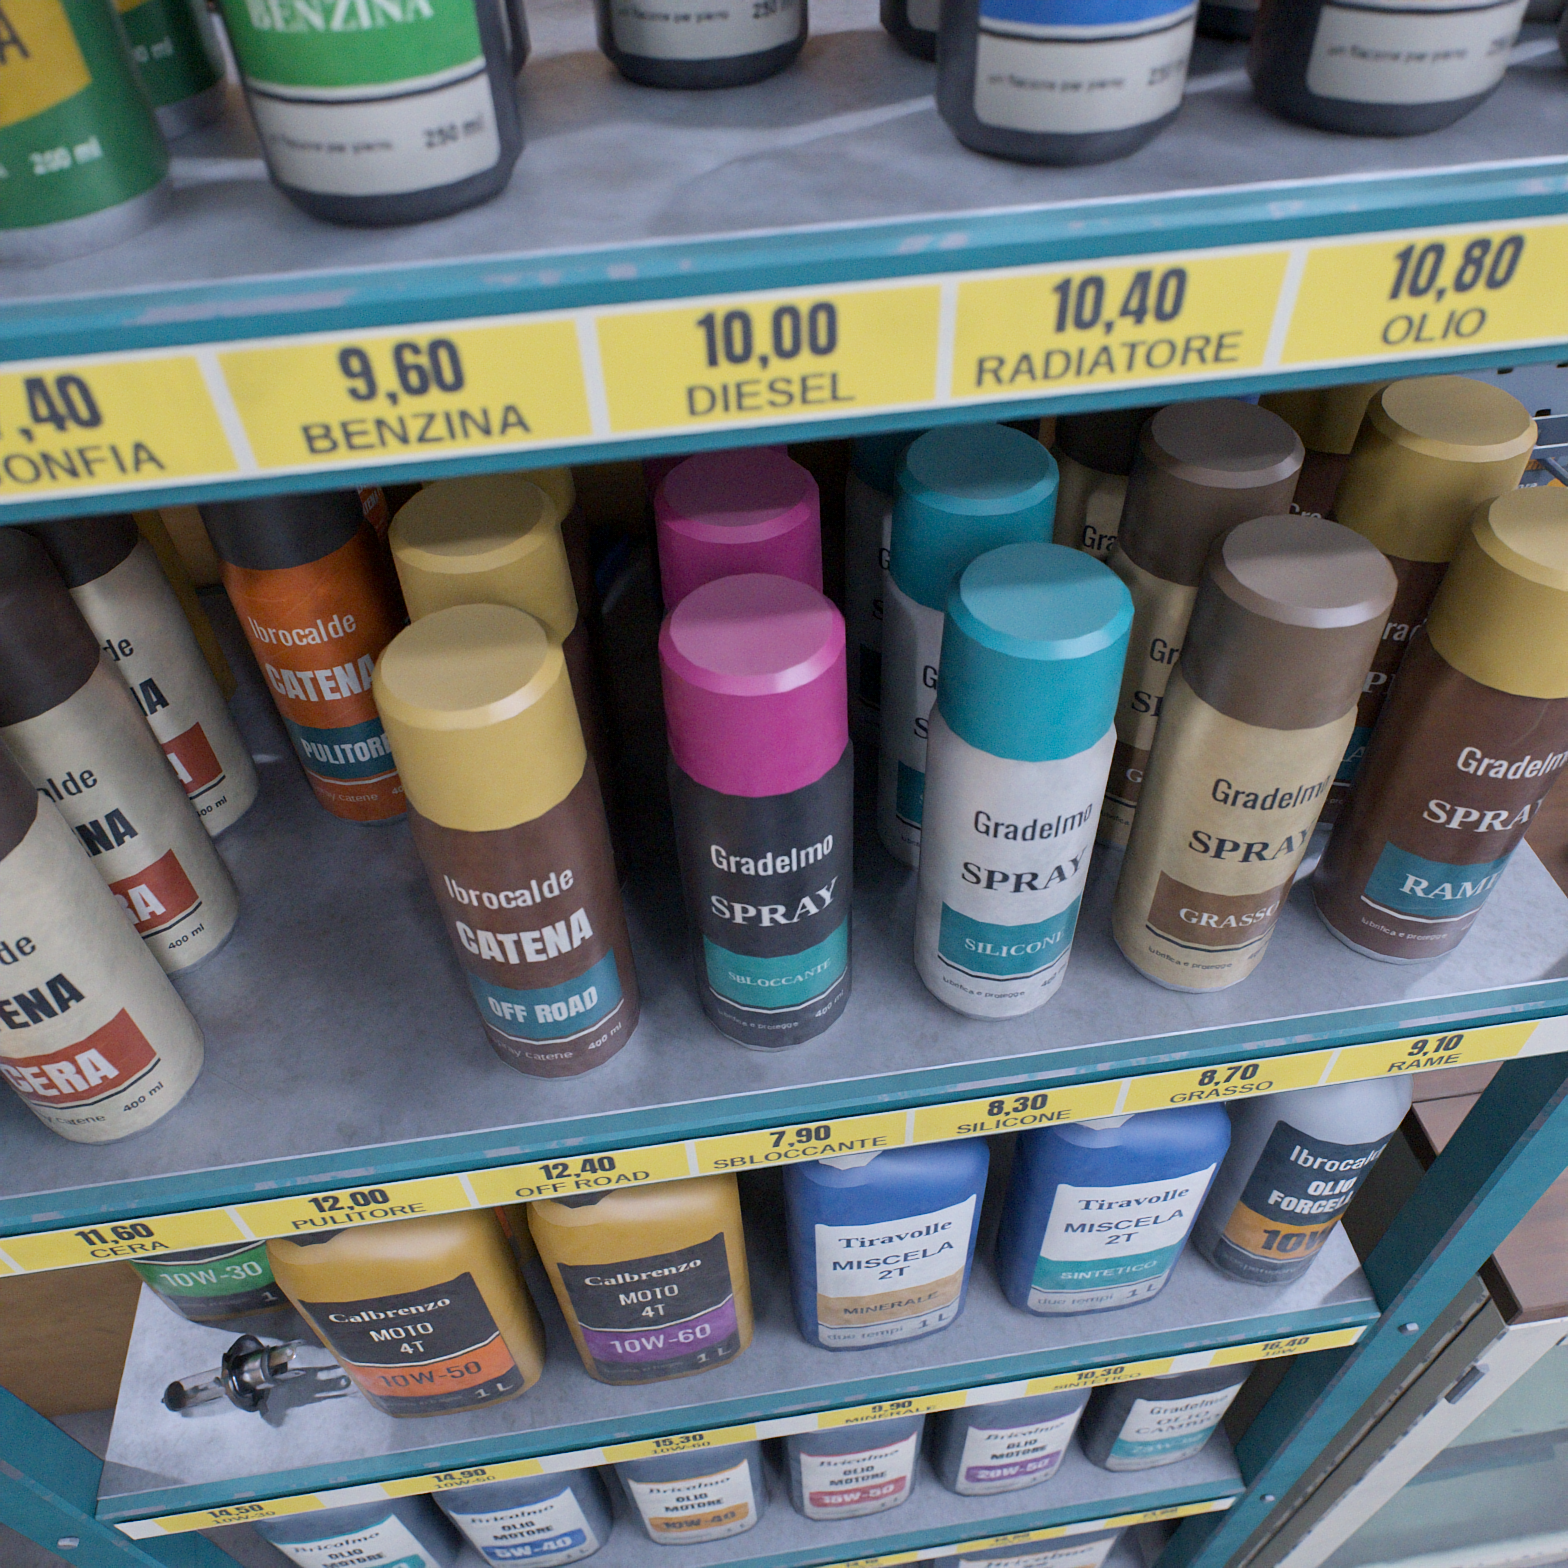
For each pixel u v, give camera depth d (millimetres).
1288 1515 1138
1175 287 272
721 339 267
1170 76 273
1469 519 469
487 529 437
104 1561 765
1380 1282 772
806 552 451
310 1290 613
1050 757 415
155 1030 482
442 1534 972
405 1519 902
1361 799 506
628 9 312
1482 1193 657
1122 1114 536
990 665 395
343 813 605
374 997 546
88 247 266
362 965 558
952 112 285
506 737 380
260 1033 535
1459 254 276
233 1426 749
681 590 456
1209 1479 1037
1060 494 552
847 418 287
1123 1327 771
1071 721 405
